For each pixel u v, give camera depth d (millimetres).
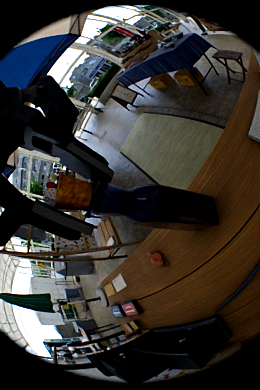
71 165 73
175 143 1186
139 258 324
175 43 383
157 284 254
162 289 248
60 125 55
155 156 1394
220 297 129
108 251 1285
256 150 133
